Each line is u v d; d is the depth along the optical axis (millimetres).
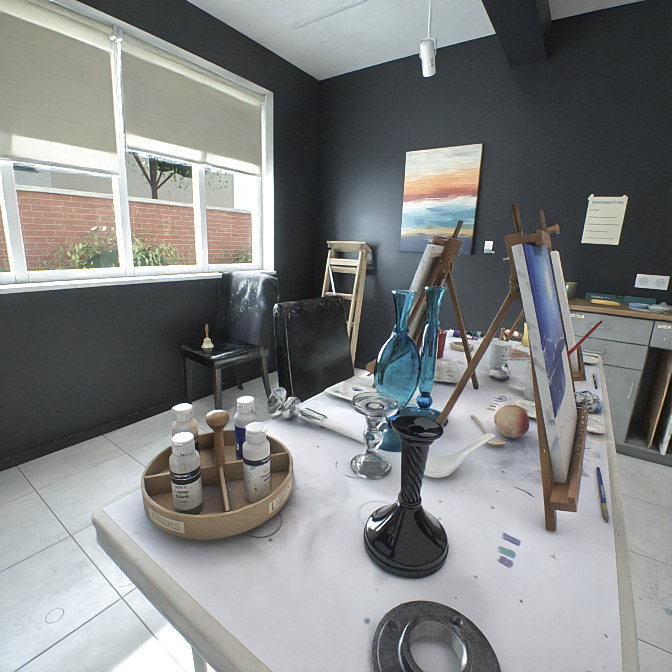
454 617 418
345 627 413
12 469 1799
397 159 2974
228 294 2763
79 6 1744
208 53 2334
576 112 2226
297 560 505
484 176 2618
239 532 526
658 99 1983
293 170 3186
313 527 567
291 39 2583
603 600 446
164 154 2323
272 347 3350
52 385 1928
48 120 1790
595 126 2184
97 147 2003
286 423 903
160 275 2474
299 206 3330
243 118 2790
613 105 2111
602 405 1012
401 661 367
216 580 467
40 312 1829
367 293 3378
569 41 2169
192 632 423
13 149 1696
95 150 1998
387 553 491
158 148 2291
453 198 2738
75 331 1982
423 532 501
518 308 2652
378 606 440
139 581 497
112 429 2231
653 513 1631
